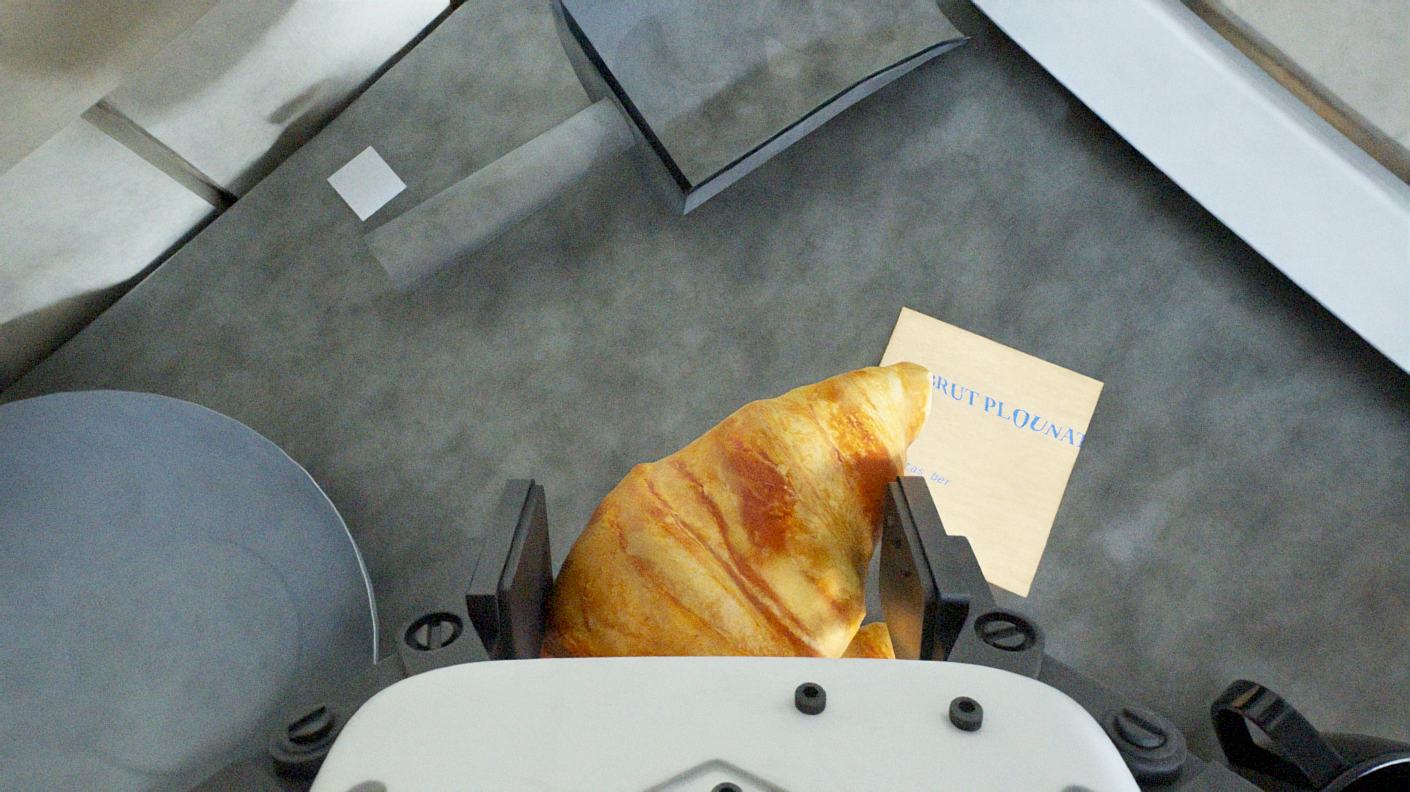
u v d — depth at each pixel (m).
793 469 0.191
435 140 0.419
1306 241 0.369
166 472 0.380
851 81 0.411
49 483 0.373
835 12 0.424
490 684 0.126
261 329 0.407
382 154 0.418
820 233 0.412
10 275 0.375
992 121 0.419
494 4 0.428
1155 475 0.397
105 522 0.384
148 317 0.408
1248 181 0.367
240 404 0.402
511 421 0.401
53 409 0.340
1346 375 0.403
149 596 0.389
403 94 0.422
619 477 0.398
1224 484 0.397
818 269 0.410
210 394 0.403
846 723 0.119
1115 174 0.416
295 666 0.384
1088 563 0.392
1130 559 0.392
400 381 0.404
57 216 0.368
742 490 0.191
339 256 0.412
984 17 0.426
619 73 0.413
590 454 0.399
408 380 0.404
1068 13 0.371
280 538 0.384
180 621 0.388
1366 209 0.338
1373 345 0.389
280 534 0.383
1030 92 0.421
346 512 0.396
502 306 0.408
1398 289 0.355
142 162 0.377
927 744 0.116
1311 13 0.314
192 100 0.371
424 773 0.115
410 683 0.128
